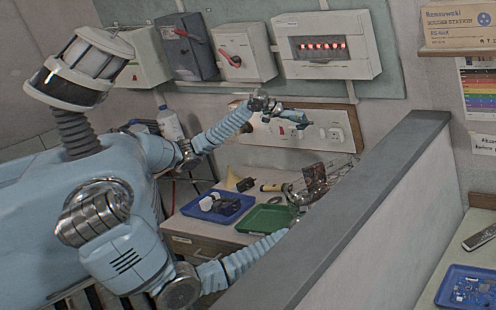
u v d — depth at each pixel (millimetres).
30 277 1111
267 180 2067
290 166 2118
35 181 1116
